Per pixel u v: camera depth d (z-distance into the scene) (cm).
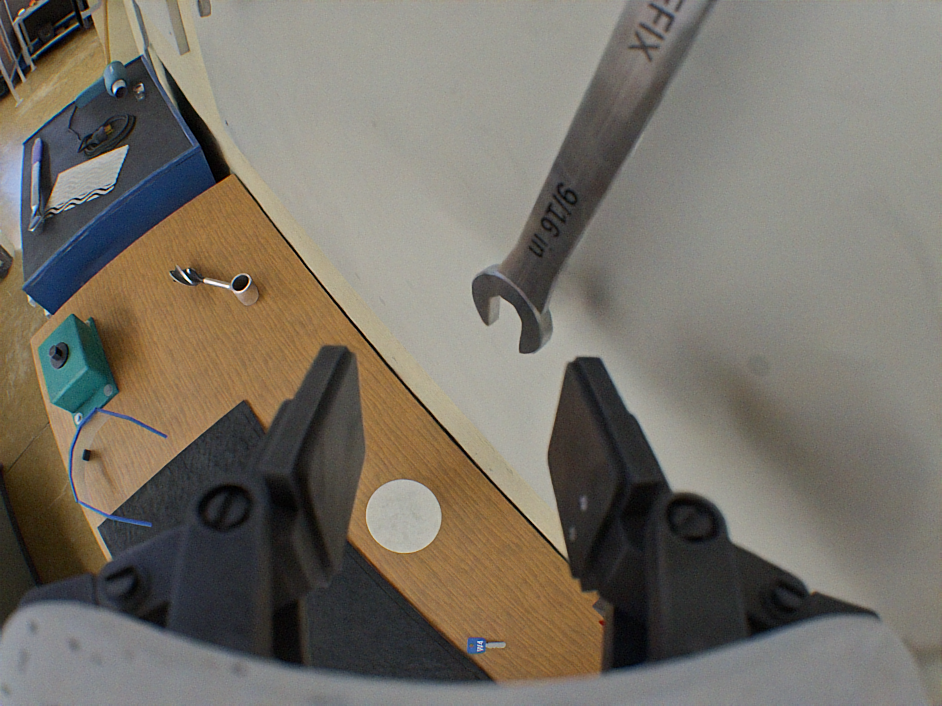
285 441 6.1
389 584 48.7
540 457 30.6
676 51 5.4
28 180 55.2
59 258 51.0
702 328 12.1
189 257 61.1
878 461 8.3
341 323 60.9
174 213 63.9
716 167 8.6
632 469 6.0
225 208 65.6
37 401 118.4
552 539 52.6
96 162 58.7
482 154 15.1
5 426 109.0
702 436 15.1
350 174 25.3
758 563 5.1
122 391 51.2
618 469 6.2
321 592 46.6
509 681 45.5
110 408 49.8
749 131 7.2
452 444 56.9
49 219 52.7
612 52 6.2
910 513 7.6
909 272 5.6
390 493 31.0
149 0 43.3
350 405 8.5
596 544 6.7
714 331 11.8
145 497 46.2
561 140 11.9
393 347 52.2
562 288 16.7
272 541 5.3
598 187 8.7
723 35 6.1
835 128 5.5
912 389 6.6
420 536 30.2
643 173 10.4
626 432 6.8
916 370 6.3
